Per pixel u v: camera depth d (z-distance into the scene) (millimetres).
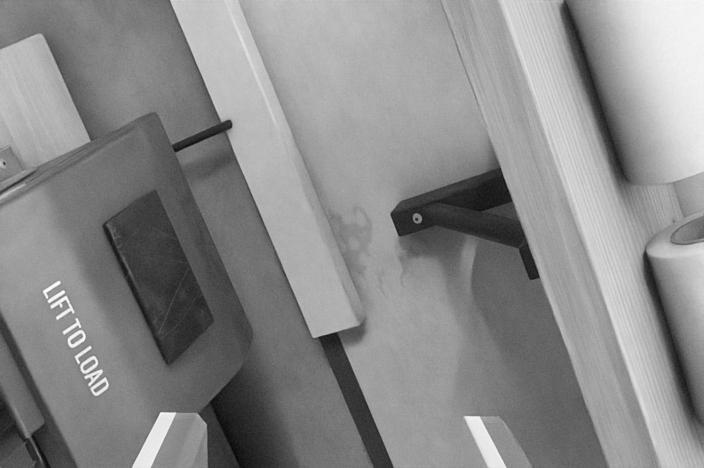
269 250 780
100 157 604
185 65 747
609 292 467
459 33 441
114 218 599
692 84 479
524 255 514
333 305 755
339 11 680
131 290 605
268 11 702
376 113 698
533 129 444
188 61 744
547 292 472
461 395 758
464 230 622
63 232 573
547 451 746
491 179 658
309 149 731
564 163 451
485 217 596
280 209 742
